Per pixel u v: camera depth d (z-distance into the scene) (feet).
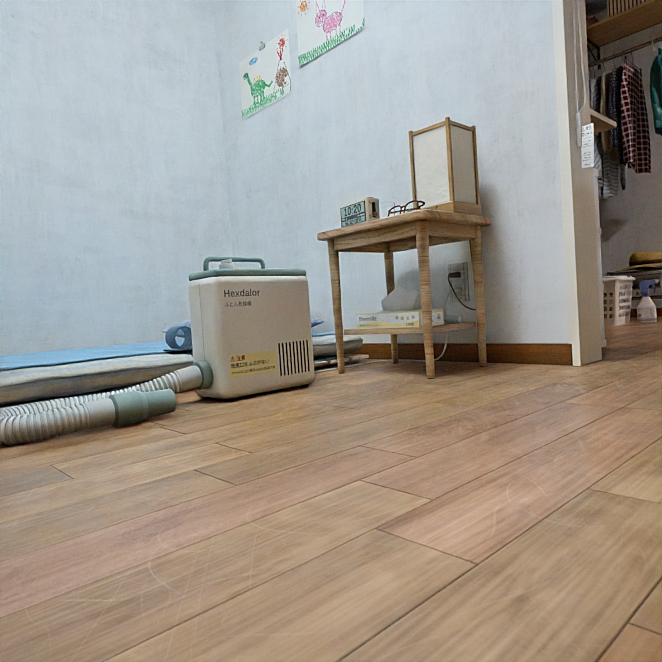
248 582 1.286
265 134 7.869
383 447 2.432
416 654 0.979
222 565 1.383
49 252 6.883
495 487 1.818
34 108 6.792
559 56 4.627
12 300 6.588
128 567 1.408
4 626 1.166
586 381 3.859
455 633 1.033
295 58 7.245
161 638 1.082
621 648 0.957
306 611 1.144
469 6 5.272
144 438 2.964
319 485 1.963
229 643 1.050
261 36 7.757
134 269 7.643
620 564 1.250
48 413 3.071
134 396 3.372
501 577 1.229
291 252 7.635
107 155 7.409
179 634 1.092
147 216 7.788
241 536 1.557
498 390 3.733
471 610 1.106
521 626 1.041
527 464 2.043
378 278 6.442
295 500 1.824
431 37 5.624
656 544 1.336
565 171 4.666
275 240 7.890
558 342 4.876
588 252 4.858
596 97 10.815
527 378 4.190
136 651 1.045
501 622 1.058
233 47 8.298
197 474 2.208
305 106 7.171
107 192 7.401
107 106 7.420
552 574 1.227
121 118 7.551
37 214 6.795
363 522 1.598
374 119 6.293
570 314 4.732
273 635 1.067
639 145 11.190
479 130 5.297
